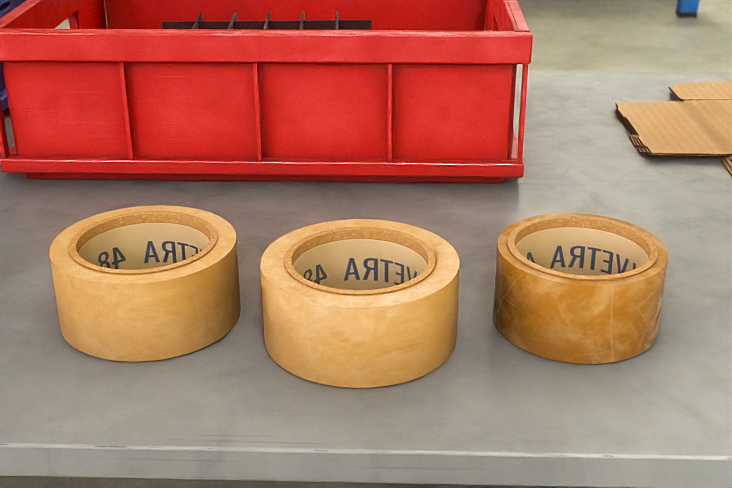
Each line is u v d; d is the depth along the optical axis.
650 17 2.359
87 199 0.782
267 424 0.522
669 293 0.645
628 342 0.569
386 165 0.789
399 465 0.505
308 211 0.761
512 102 0.777
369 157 0.797
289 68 0.769
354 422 0.523
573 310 0.557
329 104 0.780
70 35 0.755
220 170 0.796
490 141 0.788
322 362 0.547
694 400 0.539
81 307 0.568
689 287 0.652
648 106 0.953
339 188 0.800
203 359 0.577
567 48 2.120
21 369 0.569
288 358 0.560
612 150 0.872
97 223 0.621
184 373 0.565
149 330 0.567
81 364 0.573
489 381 0.556
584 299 0.553
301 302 0.538
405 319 0.538
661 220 0.744
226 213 0.758
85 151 0.803
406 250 0.605
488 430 0.516
